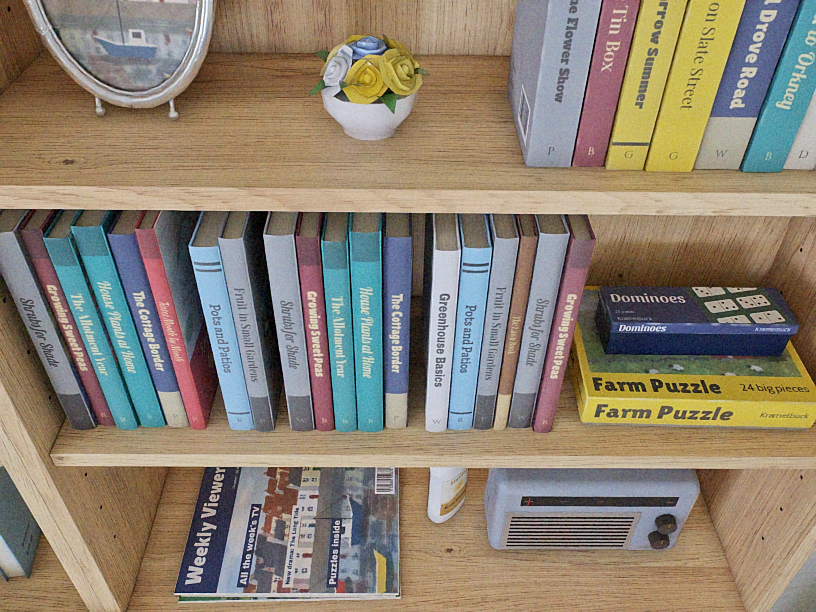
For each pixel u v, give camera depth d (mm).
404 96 541
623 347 757
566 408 765
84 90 626
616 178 528
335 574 942
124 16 547
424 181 521
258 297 644
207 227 609
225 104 610
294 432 735
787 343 782
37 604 925
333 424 732
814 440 738
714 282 894
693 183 525
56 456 712
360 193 513
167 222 607
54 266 596
